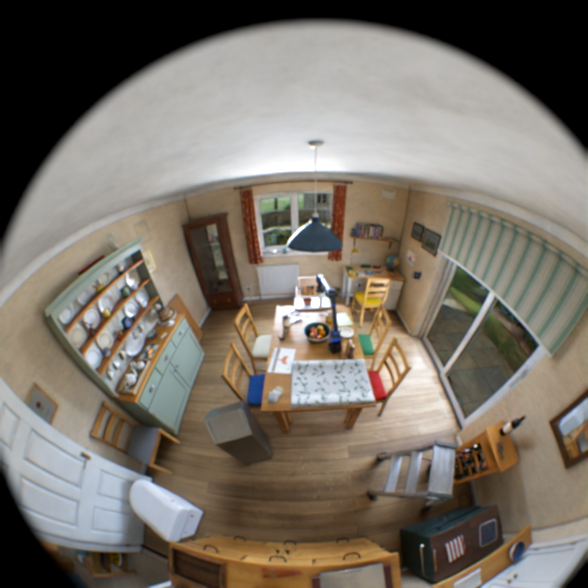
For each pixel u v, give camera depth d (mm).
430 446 1230
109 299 1157
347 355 1790
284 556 799
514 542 410
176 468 1588
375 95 172
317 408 1421
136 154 222
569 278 481
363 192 2397
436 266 2178
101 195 342
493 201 940
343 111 290
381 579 533
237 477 1634
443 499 956
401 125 323
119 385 1313
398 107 208
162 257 1971
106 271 955
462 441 1763
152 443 1354
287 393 1505
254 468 1719
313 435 1999
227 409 1284
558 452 553
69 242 498
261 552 843
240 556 705
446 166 657
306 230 1039
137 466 1370
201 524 1227
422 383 2463
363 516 1406
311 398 1453
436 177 1076
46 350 463
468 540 688
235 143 526
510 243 945
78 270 708
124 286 1287
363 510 1448
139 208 1243
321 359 1753
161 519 874
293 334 1979
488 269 1286
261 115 292
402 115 249
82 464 602
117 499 838
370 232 2791
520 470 878
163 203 1641
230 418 1223
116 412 1215
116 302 1274
